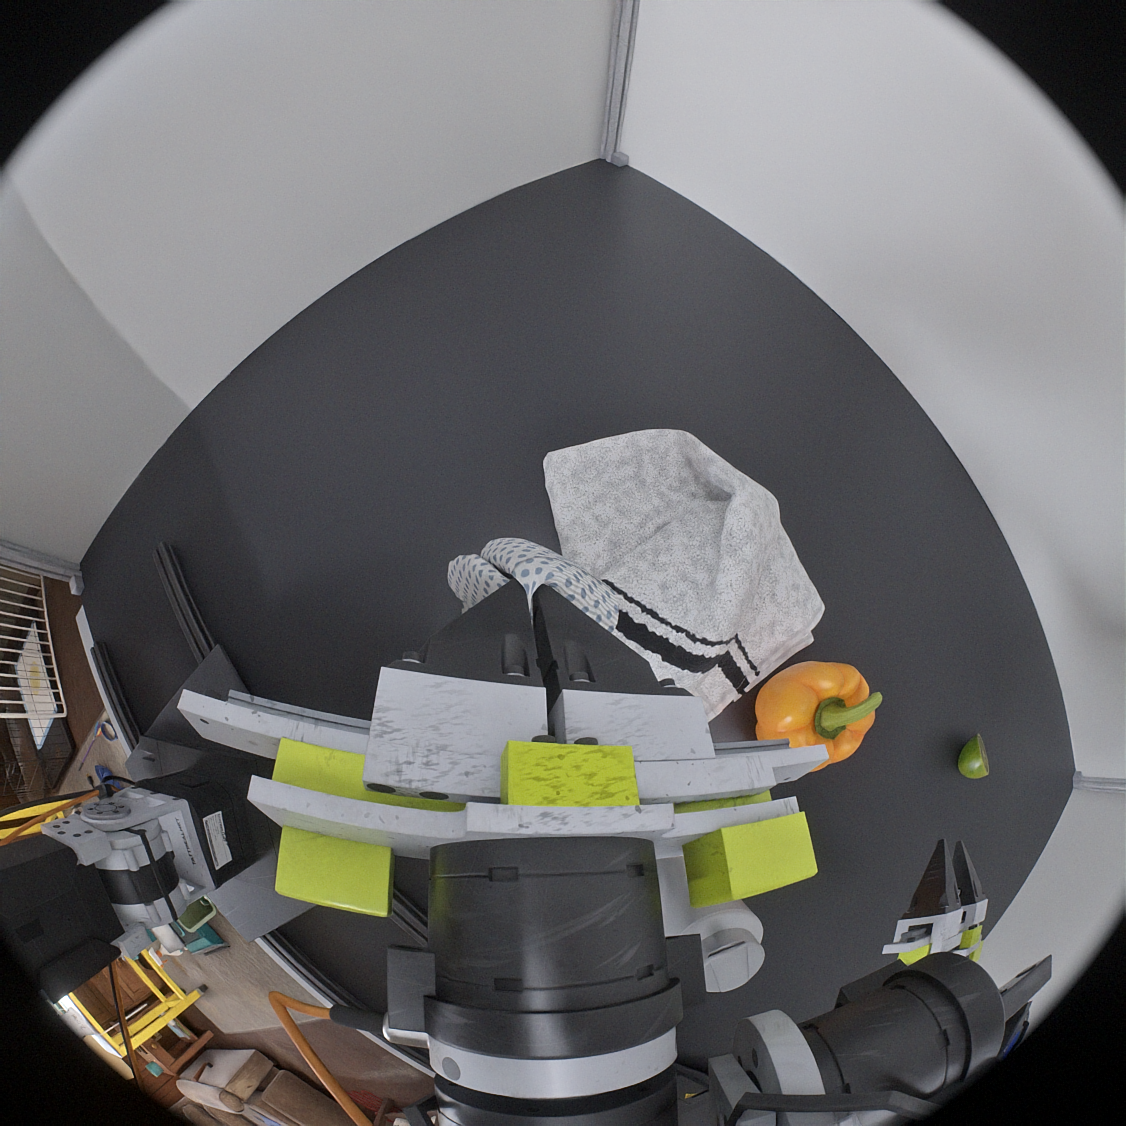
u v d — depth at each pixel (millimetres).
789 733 259
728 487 296
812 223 346
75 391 219
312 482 363
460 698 106
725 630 282
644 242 427
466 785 89
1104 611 217
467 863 78
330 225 334
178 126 115
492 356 389
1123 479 146
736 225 434
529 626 144
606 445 341
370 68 187
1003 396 275
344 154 266
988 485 359
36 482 222
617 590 310
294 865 80
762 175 340
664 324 401
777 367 395
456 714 102
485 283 409
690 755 109
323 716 106
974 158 119
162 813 179
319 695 328
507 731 103
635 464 346
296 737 94
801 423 383
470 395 381
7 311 89
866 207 273
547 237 425
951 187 169
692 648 288
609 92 346
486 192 430
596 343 394
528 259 417
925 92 99
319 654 335
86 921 60
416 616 343
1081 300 112
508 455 370
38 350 149
